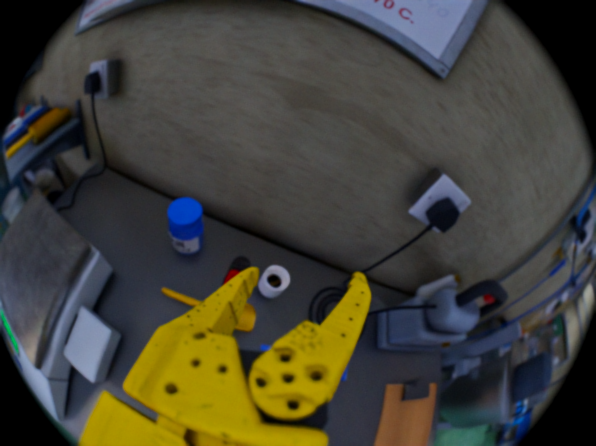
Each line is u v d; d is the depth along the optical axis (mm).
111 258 248
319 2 103
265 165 306
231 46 168
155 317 235
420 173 253
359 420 226
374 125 223
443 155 219
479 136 172
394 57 147
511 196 206
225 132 272
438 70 127
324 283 405
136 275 258
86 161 362
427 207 250
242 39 160
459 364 372
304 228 396
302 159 286
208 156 310
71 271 128
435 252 365
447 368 478
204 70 195
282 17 133
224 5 115
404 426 217
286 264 400
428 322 271
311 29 143
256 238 412
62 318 99
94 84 138
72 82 139
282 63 184
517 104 96
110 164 359
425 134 208
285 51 171
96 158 348
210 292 304
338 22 129
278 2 115
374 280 487
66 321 105
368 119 219
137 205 335
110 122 260
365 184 294
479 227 283
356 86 190
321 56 170
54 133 160
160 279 277
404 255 394
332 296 392
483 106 138
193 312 73
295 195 340
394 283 483
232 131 269
